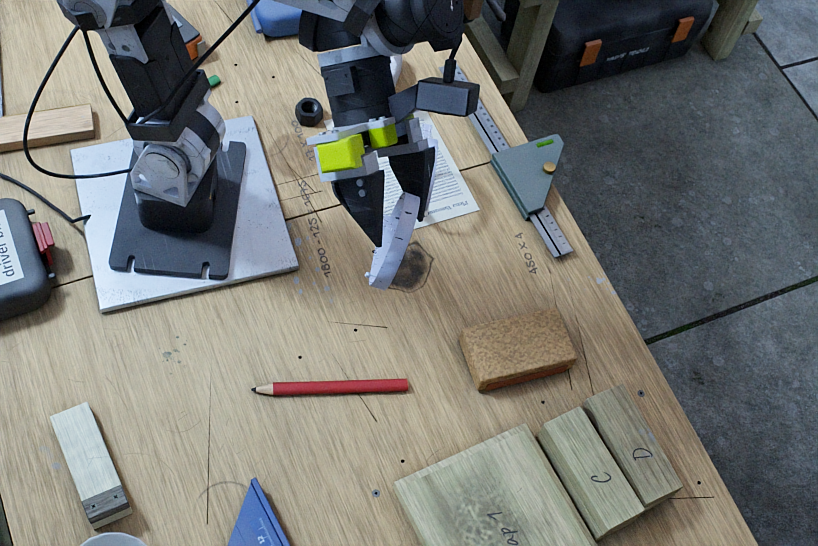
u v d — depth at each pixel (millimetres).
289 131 1194
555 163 1189
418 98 770
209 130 981
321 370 1042
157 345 1035
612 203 2272
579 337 1095
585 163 2322
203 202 1042
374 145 777
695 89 2483
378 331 1072
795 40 2621
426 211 1155
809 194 2354
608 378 1073
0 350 1012
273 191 1136
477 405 1041
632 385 1072
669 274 2191
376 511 972
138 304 1053
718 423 2019
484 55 2280
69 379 1005
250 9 830
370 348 1061
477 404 1042
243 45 1255
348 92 768
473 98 777
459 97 762
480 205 1170
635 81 2473
